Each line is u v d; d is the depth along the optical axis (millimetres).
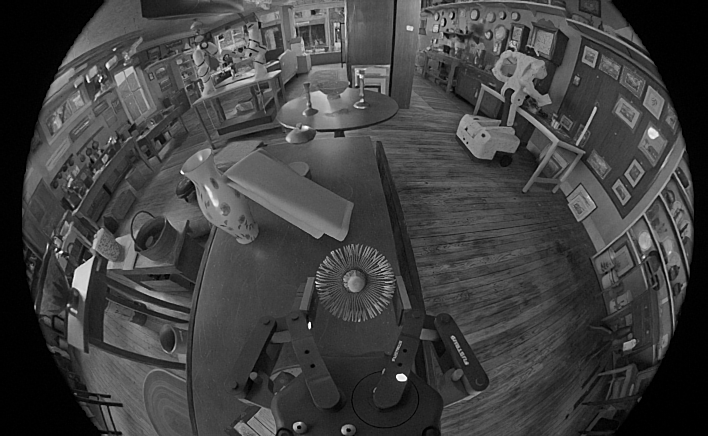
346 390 67
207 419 137
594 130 841
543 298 881
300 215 294
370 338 268
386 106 873
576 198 1304
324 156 546
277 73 1637
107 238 495
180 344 485
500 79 1297
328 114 811
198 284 326
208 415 144
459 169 1664
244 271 334
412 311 112
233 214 287
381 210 422
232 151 1233
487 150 1533
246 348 81
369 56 1864
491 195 1465
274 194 279
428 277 1060
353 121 755
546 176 1722
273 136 2071
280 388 152
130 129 2044
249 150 1216
